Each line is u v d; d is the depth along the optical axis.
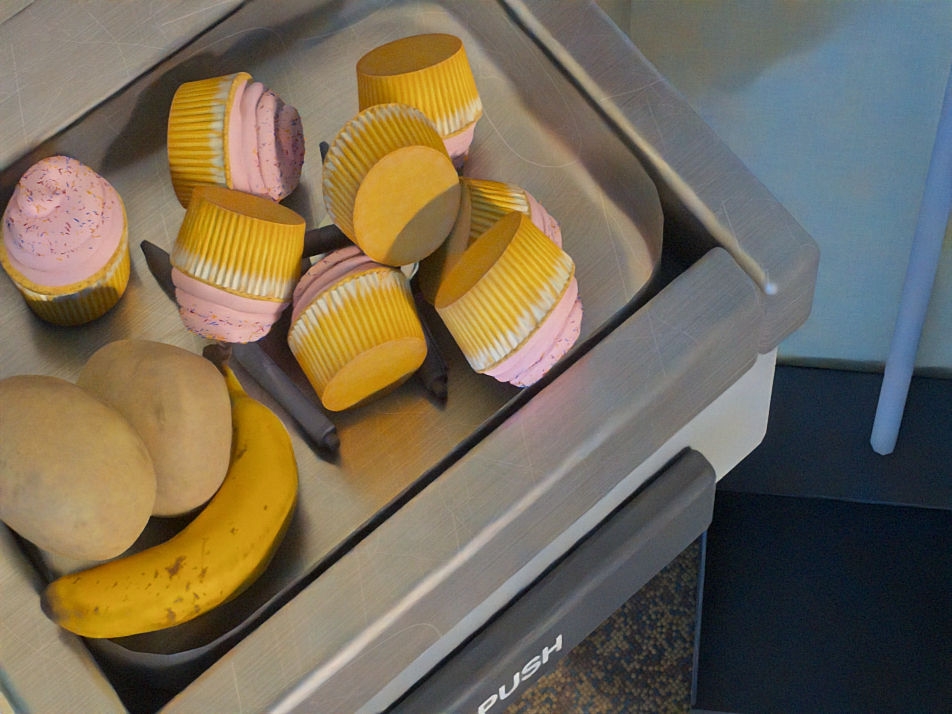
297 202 1.006
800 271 0.937
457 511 0.876
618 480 0.936
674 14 1.430
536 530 0.904
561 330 0.890
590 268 0.987
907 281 1.519
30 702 0.836
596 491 0.925
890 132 1.509
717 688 1.740
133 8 1.004
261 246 0.917
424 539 0.870
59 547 0.833
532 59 1.007
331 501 0.929
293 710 0.840
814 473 1.692
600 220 1.000
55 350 0.966
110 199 0.951
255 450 0.905
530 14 1.003
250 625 0.859
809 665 1.749
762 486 1.686
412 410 0.951
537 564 0.957
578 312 0.898
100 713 0.833
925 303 1.530
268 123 0.963
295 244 0.932
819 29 1.428
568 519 0.922
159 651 0.895
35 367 0.962
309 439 0.944
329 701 0.860
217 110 0.958
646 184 0.966
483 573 0.892
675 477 0.986
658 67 1.475
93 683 0.839
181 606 0.853
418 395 0.955
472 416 0.949
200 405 0.872
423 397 0.954
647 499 0.980
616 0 1.409
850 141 1.521
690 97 1.498
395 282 0.923
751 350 0.953
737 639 1.761
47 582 0.921
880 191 1.564
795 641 1.760
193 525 0.873
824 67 1.459
